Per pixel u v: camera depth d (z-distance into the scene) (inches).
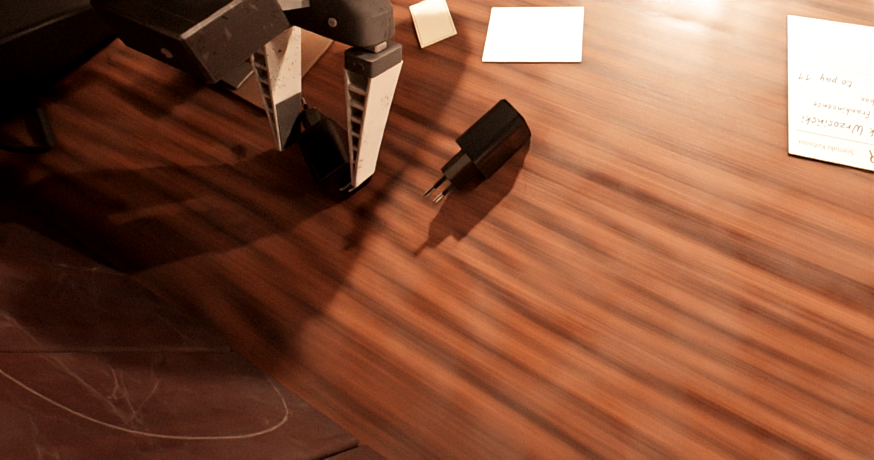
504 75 16.11
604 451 10.34
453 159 13.01
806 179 13.25
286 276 13.02
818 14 16.38
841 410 10.37
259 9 9.29
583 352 11.40
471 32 17.30
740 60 15.62
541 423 10.71
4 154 16.11
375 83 11.78
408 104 15.80
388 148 14.95
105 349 9.16
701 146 14.07
